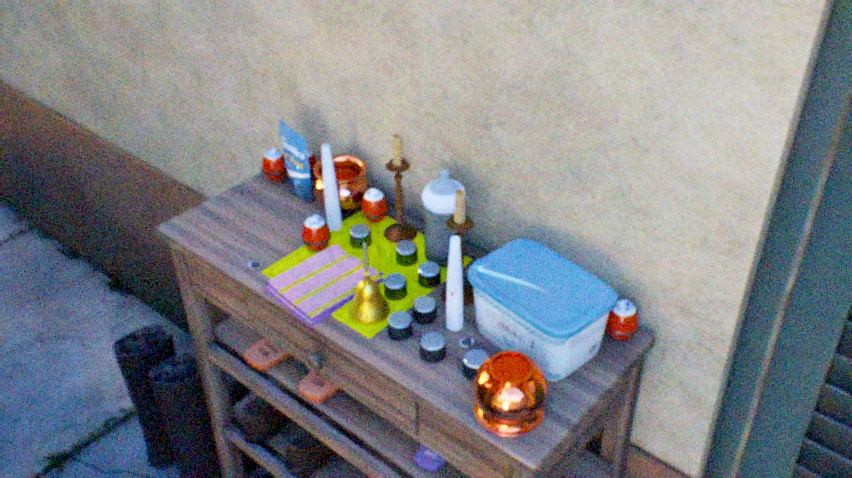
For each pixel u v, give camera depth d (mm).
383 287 1336
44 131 2431
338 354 1284
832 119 979
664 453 1369
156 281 2411
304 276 1352
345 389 1324
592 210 1232
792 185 1046
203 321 1588
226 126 1801
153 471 2053
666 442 1354
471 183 1377
